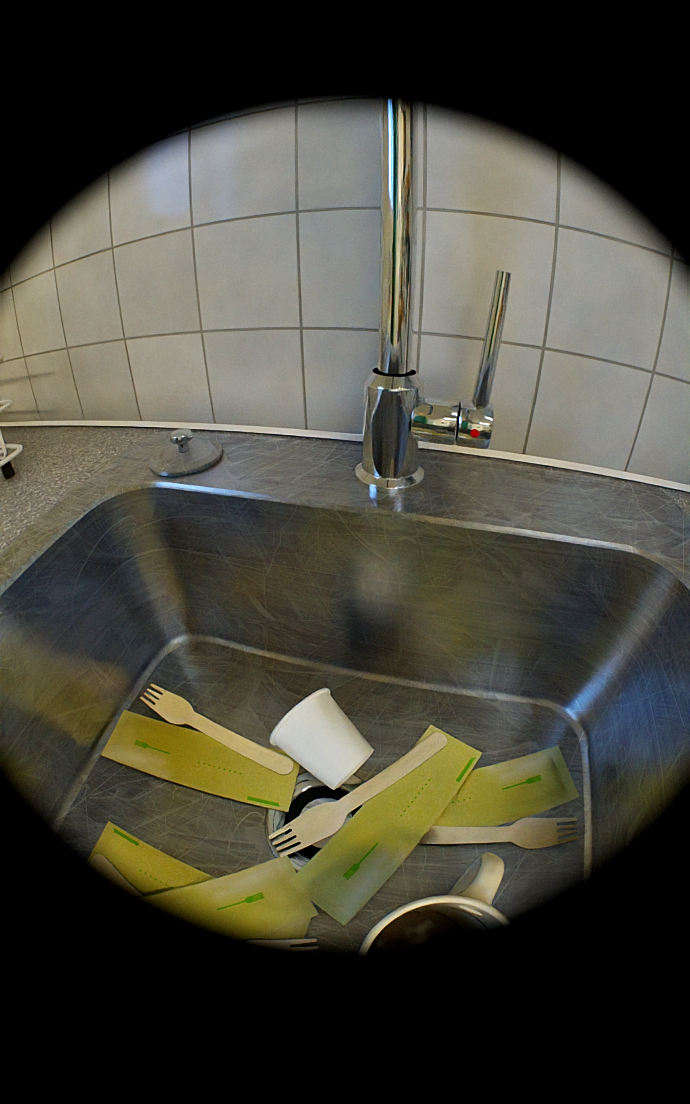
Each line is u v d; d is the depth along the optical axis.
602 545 0.244
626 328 0.251
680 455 0.291
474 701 0.335
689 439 0.280
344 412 0.357
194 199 0.266
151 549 0.337
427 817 0.246
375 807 0.256
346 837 0.236
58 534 0.255
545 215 0.221
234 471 0.320
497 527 0.259
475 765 0.285
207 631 0.392
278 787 0.271
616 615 0.262
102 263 0.313
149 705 0.323
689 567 0.218
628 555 0.240
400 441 0.272
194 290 0.317
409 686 0.351
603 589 0.259
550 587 0.269
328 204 0.255
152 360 0.368
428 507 0.276
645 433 0.292
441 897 0.141
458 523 0.264
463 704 0.333
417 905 0.139
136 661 0.342
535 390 0.302
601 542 0.244
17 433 0.445
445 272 0.268
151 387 0.387
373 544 0.287
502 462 0.338
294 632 0.358
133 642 0.339
